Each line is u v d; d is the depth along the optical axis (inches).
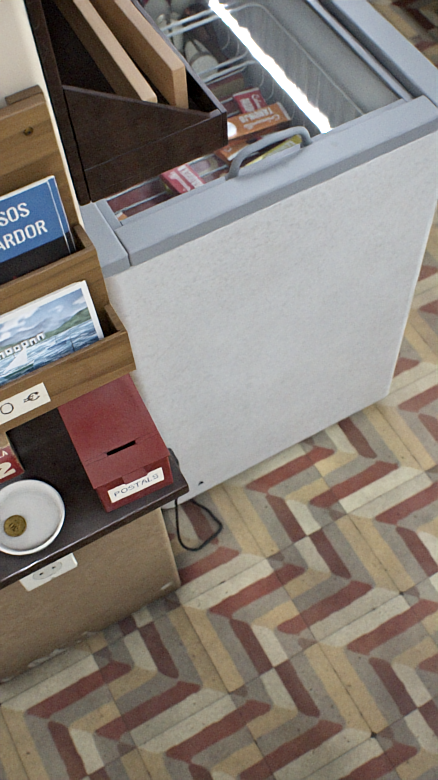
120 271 43.56
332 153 45.71
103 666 66.14
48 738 63.66
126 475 33.61
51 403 32.30
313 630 66.93
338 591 68.39
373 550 69.98
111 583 60.28
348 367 66.37
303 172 45.11
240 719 63.84
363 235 52.49
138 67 33.70
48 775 62.40
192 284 47.55
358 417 76.12
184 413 58.83
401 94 48.72
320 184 46.28
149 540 57.60
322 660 65.75
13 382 30.23
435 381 77.68
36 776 62.39
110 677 65.70
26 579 49.07
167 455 33.98
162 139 30.09
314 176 45.47
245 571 69.49
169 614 67.99
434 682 64.65
